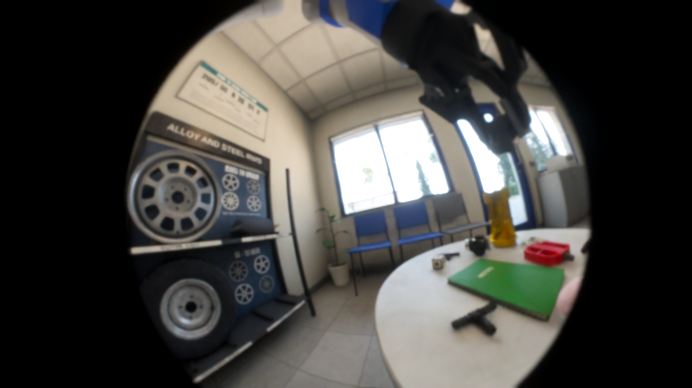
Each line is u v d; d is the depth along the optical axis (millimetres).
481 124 86
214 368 173
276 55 838
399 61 84
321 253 1751
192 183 356
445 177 1590
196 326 245
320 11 61
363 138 1897
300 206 1536
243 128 820
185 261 292
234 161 763
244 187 845
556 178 658
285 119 1429
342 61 1153
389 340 141
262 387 246
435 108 117
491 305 116
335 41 865
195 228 359
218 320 339
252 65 791
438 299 203
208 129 528
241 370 299
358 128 1912
